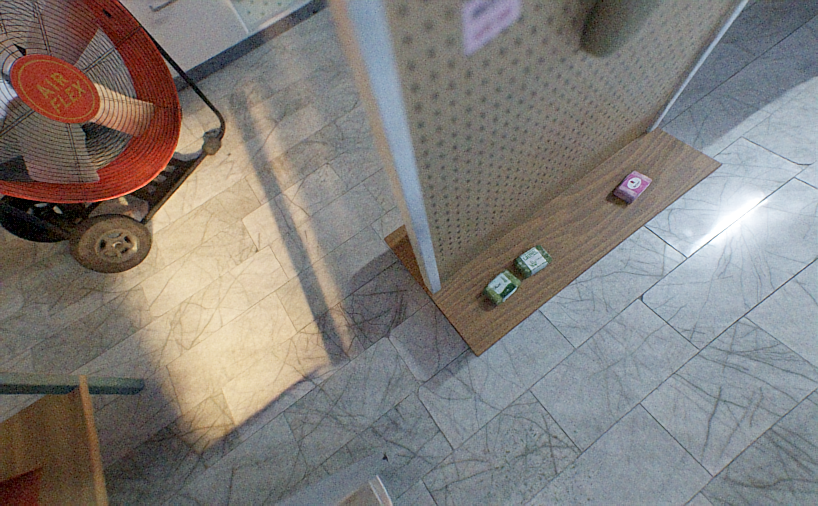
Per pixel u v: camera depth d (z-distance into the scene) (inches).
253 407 37.41
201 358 40.79
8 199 44.95
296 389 37.52
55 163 42.86
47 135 41.47
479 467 31.88
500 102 18.31
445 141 17.93
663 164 36.83
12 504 30.20
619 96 27.27
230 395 38.37
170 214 51.34
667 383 32.48
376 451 33.75
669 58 27.70
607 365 33.84
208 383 39.35
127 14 41.35
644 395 32.33
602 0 15.68
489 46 14.87
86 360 43.02
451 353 36.61
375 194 47.05
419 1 11.49
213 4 55.65
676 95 34.41
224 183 52.37
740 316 34.01
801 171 39.40
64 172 43.67
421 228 22.53
